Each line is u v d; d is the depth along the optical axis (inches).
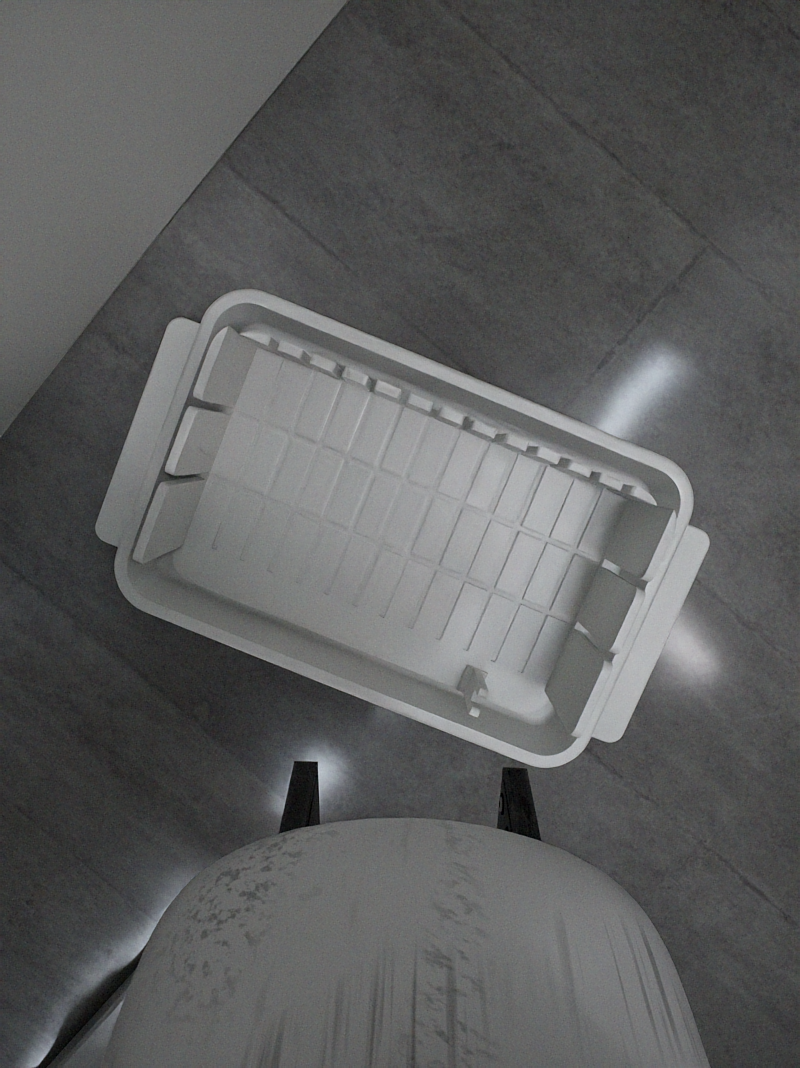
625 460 9.85
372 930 3.22
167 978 3.35
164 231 10.36
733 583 10.78
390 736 11.12
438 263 10.35
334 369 9.22
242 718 11.12
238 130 10.08
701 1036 11.60
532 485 10.42
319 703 11.08
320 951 3.16
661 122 10.09
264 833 11.32
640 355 10.45
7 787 11.31
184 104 8.55
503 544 10.52
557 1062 2.77
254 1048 2.82
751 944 11.41
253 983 3.09
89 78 6.91
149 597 10.01
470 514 10.48
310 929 3.27
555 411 9.62
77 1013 11.72
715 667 10.92
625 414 10.54
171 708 11.12
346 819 11.27
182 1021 3.07
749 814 11.17
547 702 10.92
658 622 9.90
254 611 10.82
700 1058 3.23
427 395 10.46
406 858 3.60
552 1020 2.93
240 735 11.15
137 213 9.45
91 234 8.90
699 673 10.94
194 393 8.63
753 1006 11.53
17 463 10.75
